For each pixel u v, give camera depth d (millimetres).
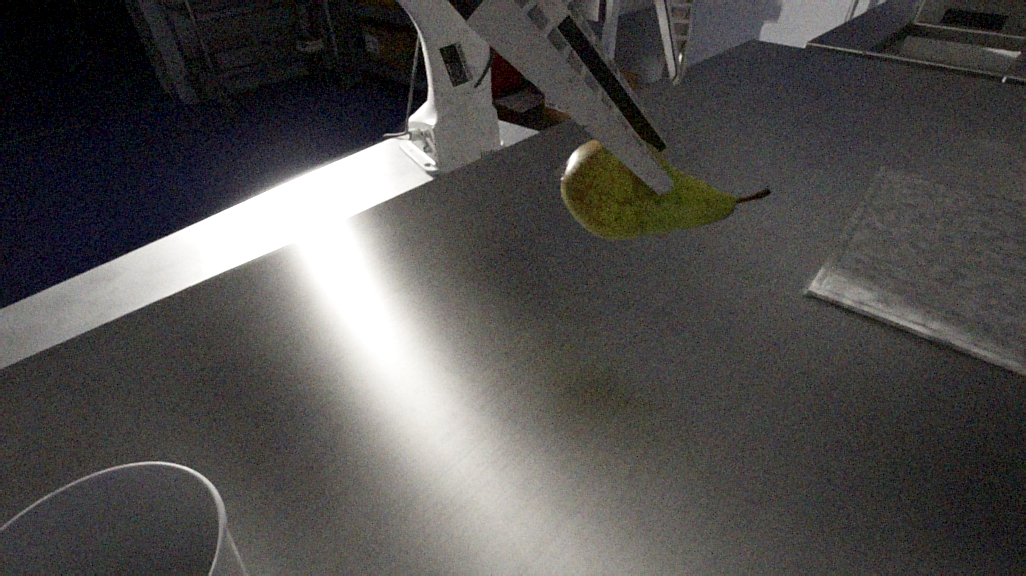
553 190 511
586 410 303
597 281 398
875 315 359
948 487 263
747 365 329
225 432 294
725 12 2126
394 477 271
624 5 1912
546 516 254
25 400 313
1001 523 249
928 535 245
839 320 361
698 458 278
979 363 329
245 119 3095
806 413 300
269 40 3347
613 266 412
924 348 339
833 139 599
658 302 378
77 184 2466
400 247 436
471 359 335
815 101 696
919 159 556
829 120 644
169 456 282
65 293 680
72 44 4502
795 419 297
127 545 194
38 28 4985
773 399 308
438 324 362
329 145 2789
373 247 436
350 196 875
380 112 3163
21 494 265
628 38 2478
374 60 3369
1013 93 713
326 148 2759
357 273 408
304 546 244
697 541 244
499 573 233
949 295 374
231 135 2908
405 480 269
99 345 349
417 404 308
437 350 342
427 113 912
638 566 235
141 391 317
